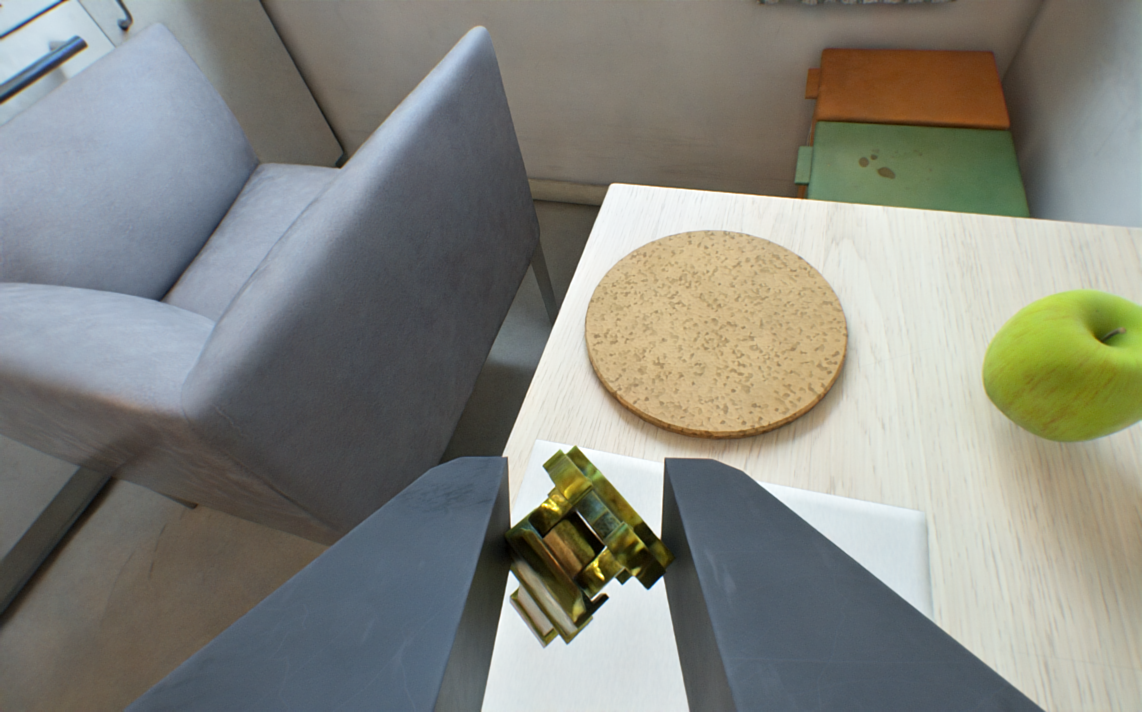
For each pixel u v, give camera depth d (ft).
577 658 0.962
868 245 1.427
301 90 5.107
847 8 3.445
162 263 2.984
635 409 1.203
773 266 1.384
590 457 1.181
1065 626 0.898
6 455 3.430
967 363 1.195
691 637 0.274
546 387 1.302
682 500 0.320
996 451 1.077
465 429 4.083
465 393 2.986
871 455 1.105
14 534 3.538
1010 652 0.888
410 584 0.253
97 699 3.317
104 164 2.773
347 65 4.916
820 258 1.422
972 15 3.287
